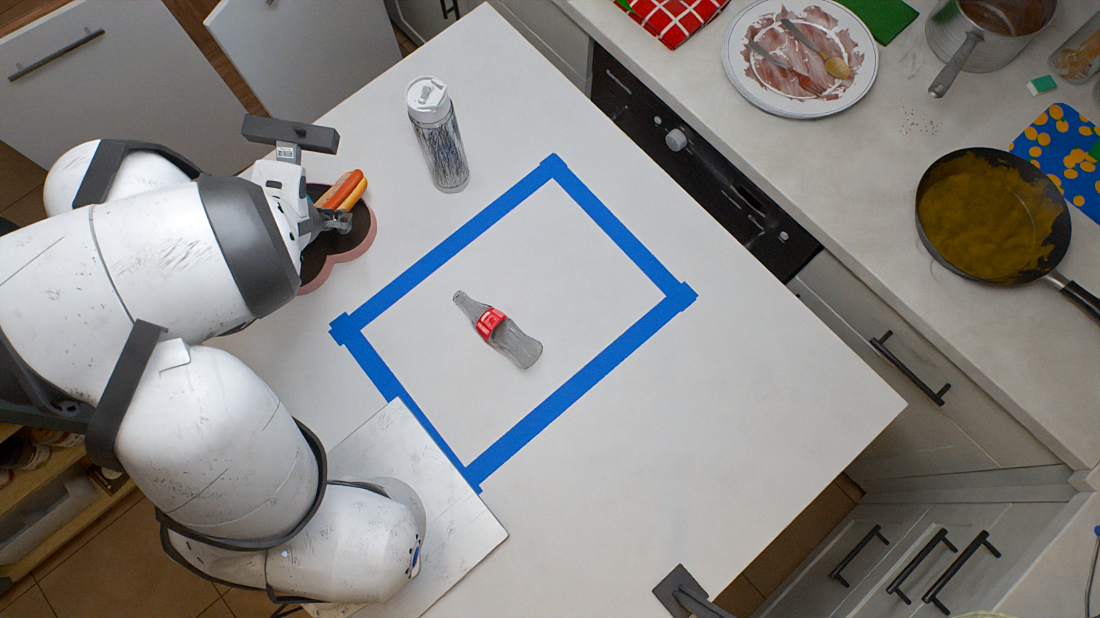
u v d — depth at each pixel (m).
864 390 1.027
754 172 1.104
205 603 1.759
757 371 1.040
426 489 0.982
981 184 1.072
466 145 1.175
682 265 1.097
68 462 1.484
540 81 1.213
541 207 1.135
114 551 1.804
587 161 1.160
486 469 1.003
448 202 1.142
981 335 1.000
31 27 1.344
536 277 1.096
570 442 1.013
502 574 0.957
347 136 1.187
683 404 1.026
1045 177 1.027
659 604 0.941
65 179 0.455
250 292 0.427
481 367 1.052
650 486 0.990
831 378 1.034
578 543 0.968
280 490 0.483
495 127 1.185
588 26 1.209
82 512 1.718
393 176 1.160
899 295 1.023
